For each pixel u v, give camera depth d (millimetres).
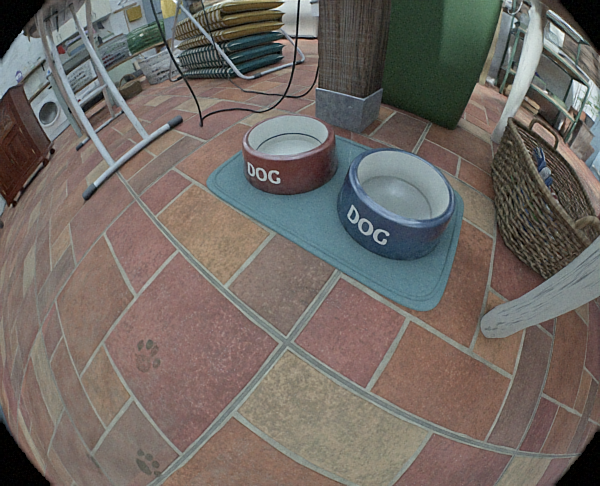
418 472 126
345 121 454
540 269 234
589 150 533
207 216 341
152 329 240
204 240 315
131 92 1032
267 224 323
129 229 338
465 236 300
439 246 290
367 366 214
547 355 162
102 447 114
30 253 324
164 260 299
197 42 686
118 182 430
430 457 136
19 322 191
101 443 119
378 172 343
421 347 219
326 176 354
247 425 181
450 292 253
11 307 205
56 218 394
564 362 136
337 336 236
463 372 192
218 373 214
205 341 235
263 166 320
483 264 270
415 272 271
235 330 243
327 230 313
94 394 168
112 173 455
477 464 104
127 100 1040
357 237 293
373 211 248
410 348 220
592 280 54
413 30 318
